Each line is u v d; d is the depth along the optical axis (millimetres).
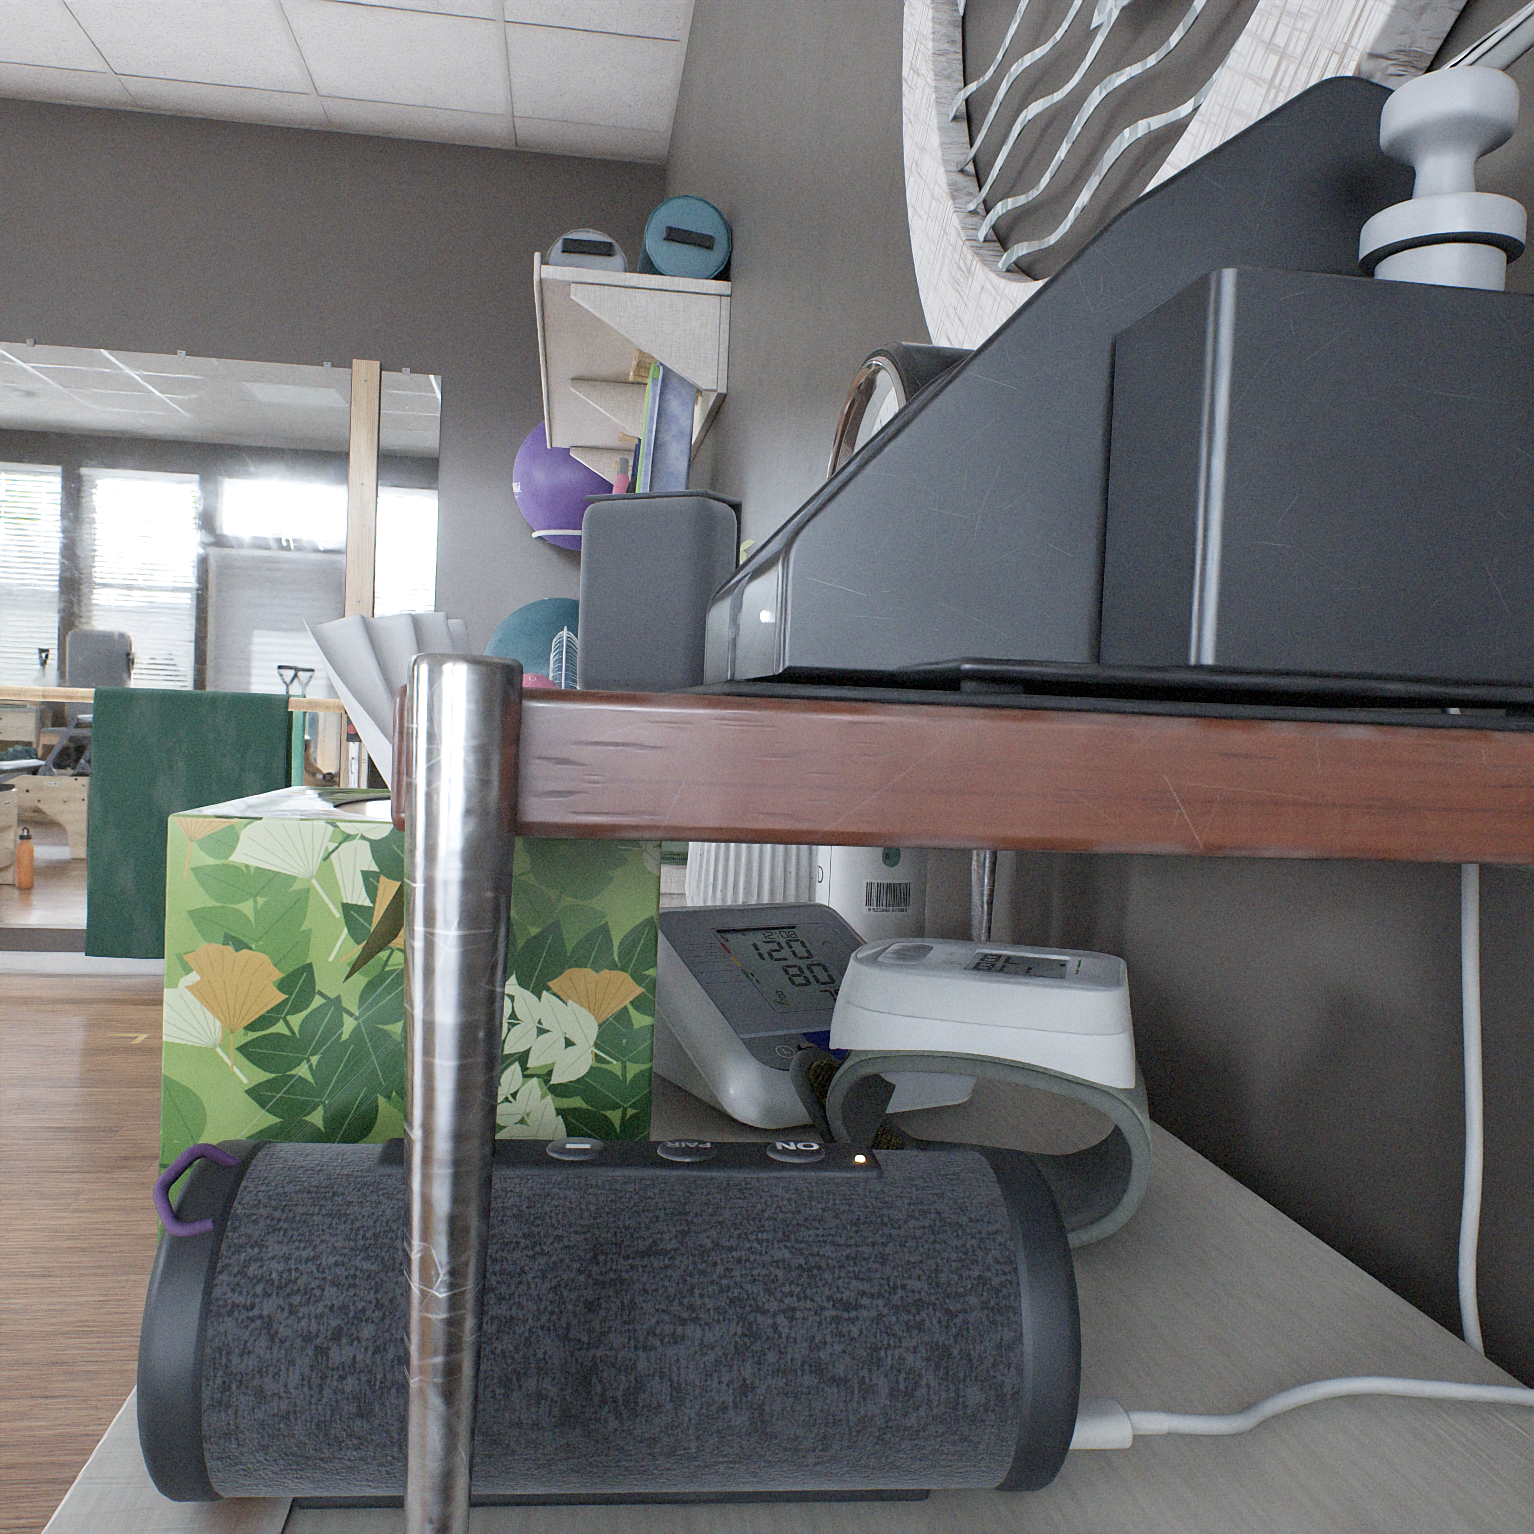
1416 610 239
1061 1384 245
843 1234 252
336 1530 251
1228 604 234
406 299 4586
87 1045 3629
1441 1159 408
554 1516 258
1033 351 274
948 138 941
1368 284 235
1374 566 237
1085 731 224
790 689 222
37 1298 2125
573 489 4142
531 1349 237
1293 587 235
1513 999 380
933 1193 261
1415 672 239
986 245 860
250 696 4423
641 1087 316
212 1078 306
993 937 837
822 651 271
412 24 3797
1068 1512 266
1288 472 234
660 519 527
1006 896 815
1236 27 564
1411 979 425
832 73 1506
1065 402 276
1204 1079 558
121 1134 2920
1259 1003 517
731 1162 264
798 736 217
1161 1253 400
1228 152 279
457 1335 195
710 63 3062
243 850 305
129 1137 2903
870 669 273
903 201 1146
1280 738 229
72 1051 3564
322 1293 236
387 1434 235
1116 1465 284
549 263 2425
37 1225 2411
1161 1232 417
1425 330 237
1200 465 235
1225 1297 371
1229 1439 296
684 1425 240
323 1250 240
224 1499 258
